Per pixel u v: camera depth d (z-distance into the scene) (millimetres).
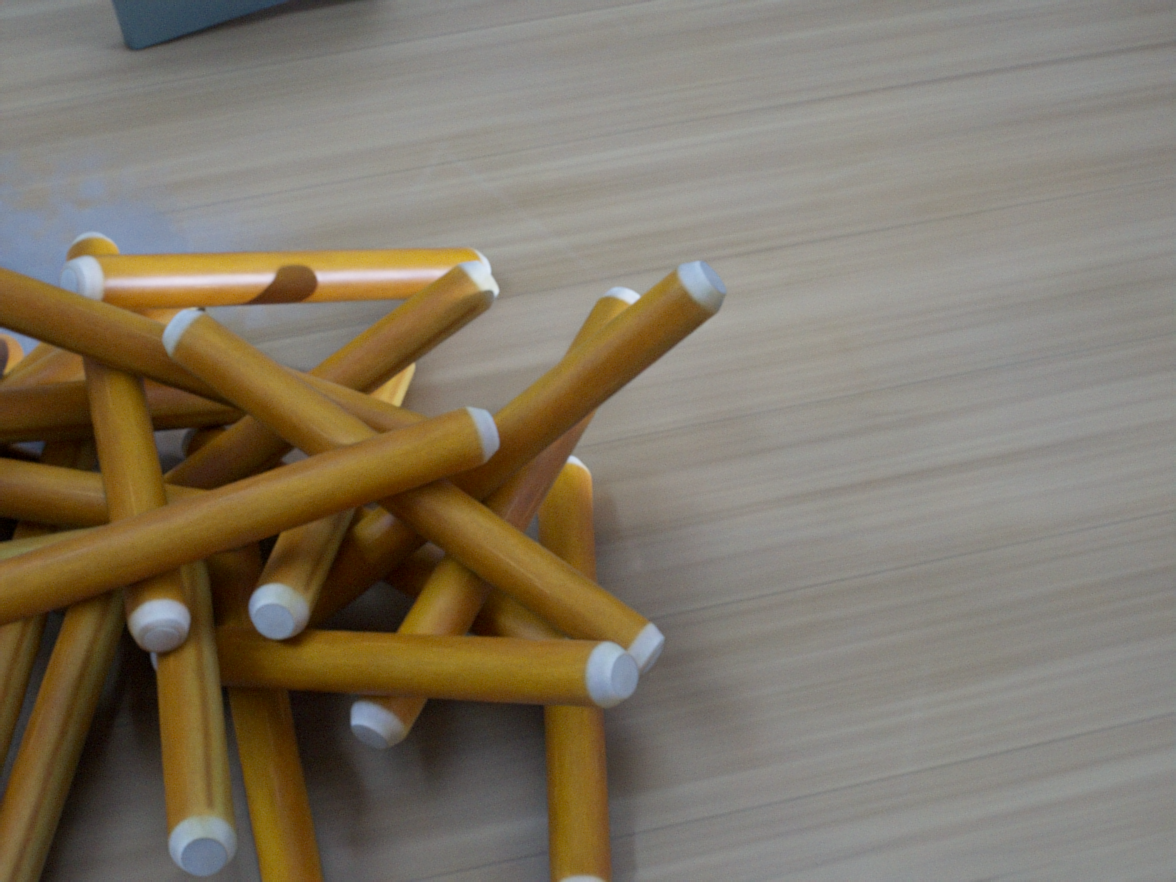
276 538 492
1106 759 451
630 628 438
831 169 564
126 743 459
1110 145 569
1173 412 510
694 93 584
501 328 531
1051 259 543
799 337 528
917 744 455
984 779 449
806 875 436
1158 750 452
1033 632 472
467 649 415
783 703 462
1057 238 547
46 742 439
